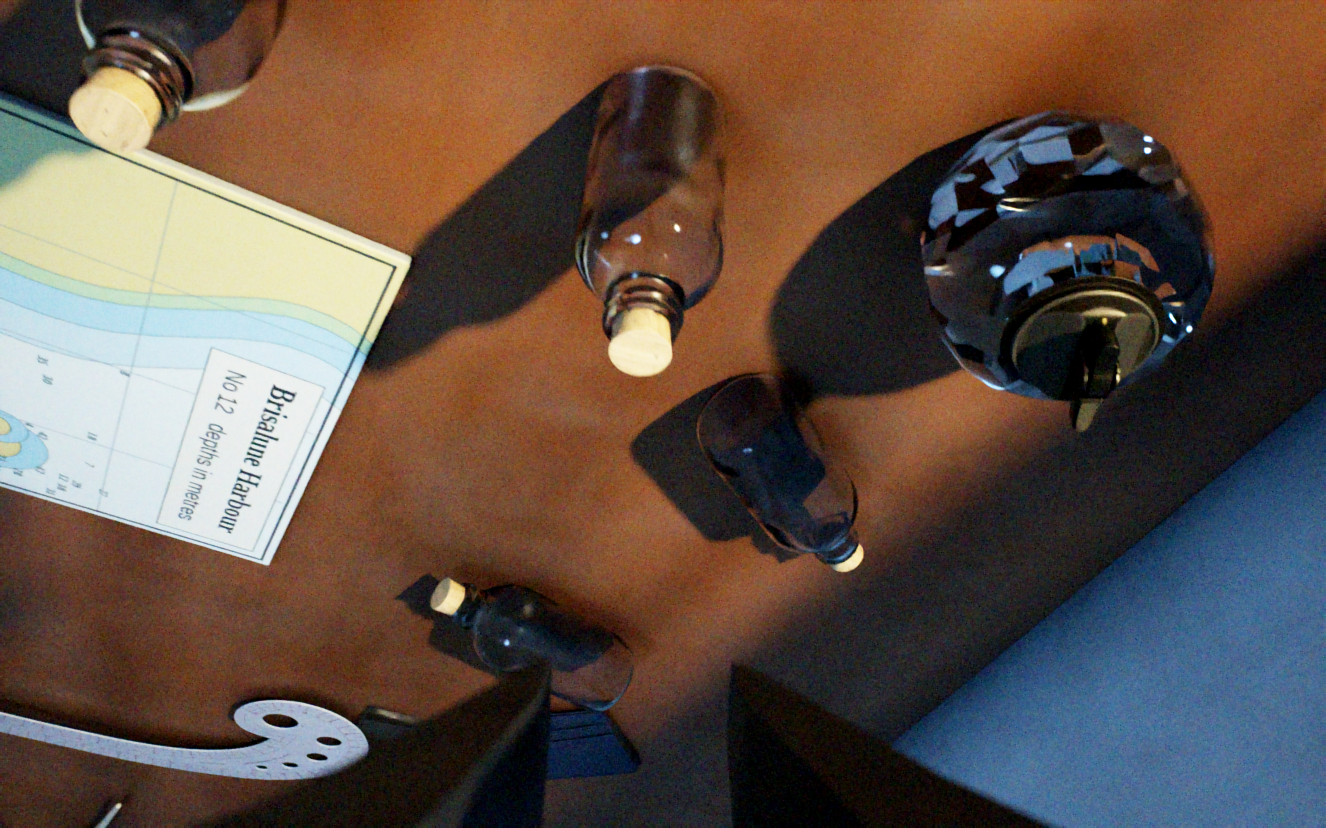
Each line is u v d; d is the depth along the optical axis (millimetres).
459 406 441
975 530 489
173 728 665
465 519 497
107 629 581
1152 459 450
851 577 520
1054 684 544
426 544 513
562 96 335
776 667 585
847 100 333
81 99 225
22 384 434
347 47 326
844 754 93
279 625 571
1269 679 423
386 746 91
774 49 321
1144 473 456
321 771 689
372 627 569
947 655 569
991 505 476
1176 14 309
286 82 335
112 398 438
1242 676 436
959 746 607
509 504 488
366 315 400
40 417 449
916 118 337
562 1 313
